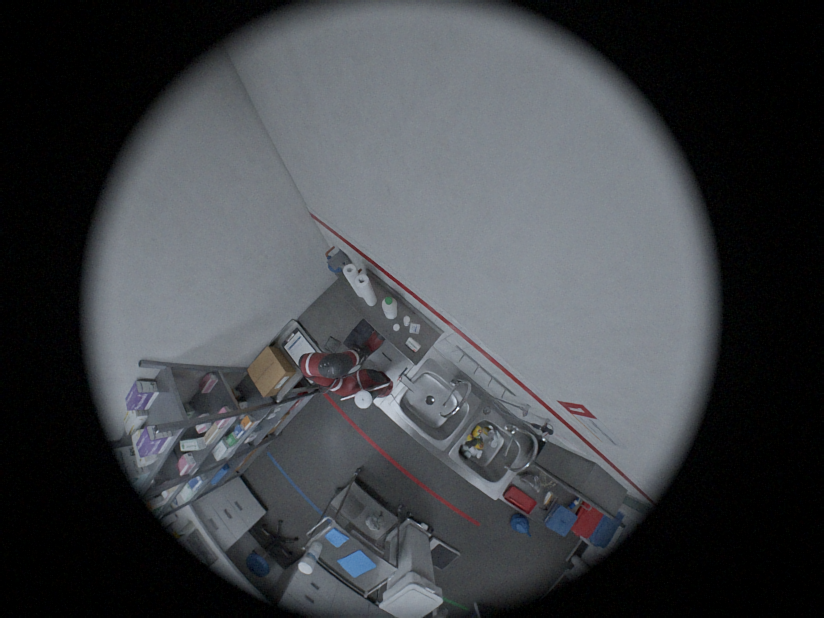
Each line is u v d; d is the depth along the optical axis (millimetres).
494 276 339
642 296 135
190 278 578
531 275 267
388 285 919
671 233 79
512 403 917
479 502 1555
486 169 193
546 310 292
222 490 1203
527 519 1345
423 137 211
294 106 295
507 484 992
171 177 324
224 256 676
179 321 613
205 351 836
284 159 592
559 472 741
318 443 1846
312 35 129
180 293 564
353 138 292
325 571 1105
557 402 502
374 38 115
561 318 274
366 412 1996
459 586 1070
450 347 975
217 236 595
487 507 1521
